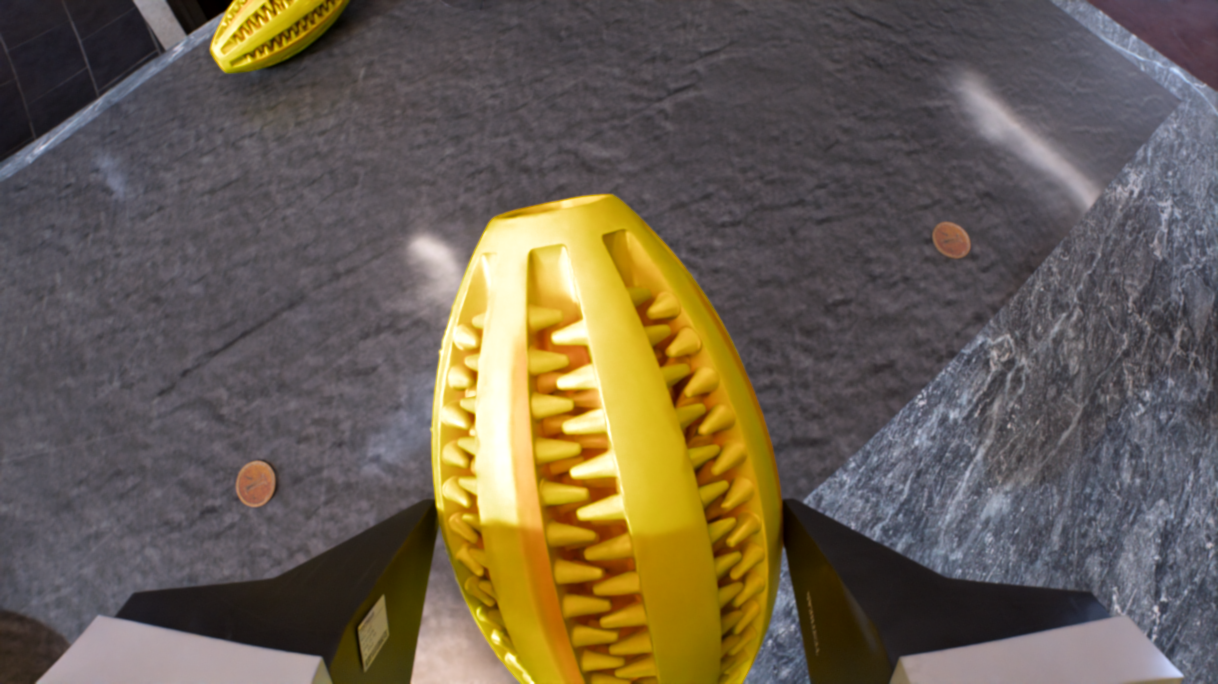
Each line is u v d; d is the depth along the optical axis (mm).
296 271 369
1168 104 420
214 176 404
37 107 1794
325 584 94
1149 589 278
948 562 293
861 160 390
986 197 379
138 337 355
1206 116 416
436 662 282
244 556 301
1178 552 284
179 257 378
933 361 336
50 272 380
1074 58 439
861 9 452
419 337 349
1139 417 317
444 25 452
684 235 370
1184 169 393
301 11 407
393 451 324
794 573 125
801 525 122
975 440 318
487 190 386
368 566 102
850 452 318
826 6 453
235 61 409
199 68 456
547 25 446
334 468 320
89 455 323
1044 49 441
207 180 403
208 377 342
